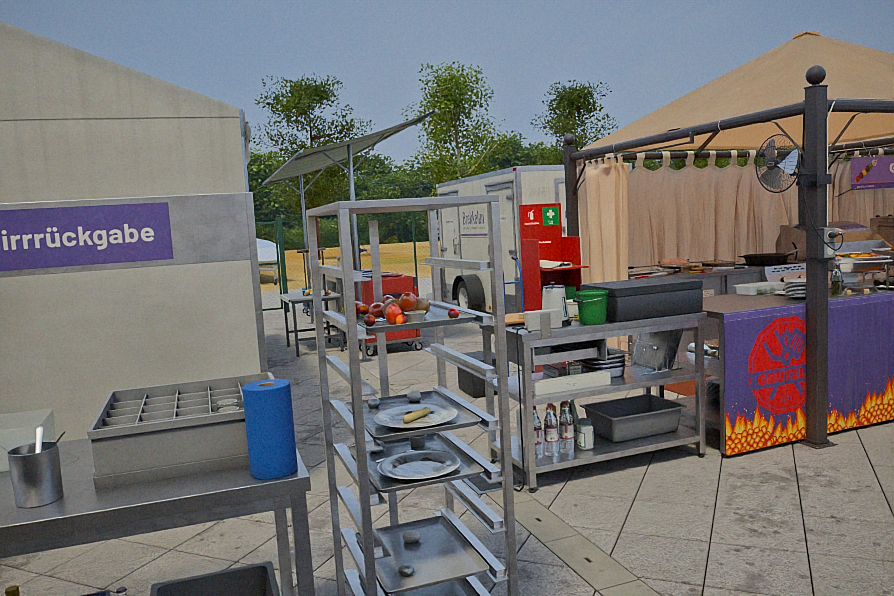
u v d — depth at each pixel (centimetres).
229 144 361.8
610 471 405.1
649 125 612.3
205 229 224.2
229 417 183.1
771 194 775.2
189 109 353.5
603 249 610.4
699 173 733.9
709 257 757.0
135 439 176.1
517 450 409.5
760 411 416.8
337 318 208.6
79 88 335.5
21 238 206.3
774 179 404.1
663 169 720.2
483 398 591.9
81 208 211.2
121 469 175.6
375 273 236.4
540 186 940.3
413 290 825.7
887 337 449.1
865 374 445.3
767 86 505.1
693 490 369.7
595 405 442.6
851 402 443.4
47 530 155.8
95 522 159.2
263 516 368.7
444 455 216.1
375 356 815.5
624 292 389.2
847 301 434.8
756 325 410.6
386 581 203.7
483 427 198.4
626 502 359.9
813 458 404.5
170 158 352.3
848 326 436.6
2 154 326.6
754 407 414.9
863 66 508.9
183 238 222.2
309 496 393.6
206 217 224.0
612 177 600.2
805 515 331.1
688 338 653.1
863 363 443.9
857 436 437.0
